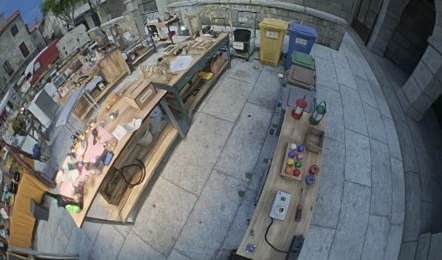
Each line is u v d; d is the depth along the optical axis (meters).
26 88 2.507
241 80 2.633
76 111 2.040
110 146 0.969
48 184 1.233
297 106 1.020
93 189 0.744
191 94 2.043
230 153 1.821
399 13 1.649
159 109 2.325
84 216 0.606
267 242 0.623
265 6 3.283
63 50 3.945
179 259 1.075
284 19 3.380
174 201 1.481
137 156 1.549
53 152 1.818
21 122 1.855
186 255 1.110
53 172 1.503
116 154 0.926
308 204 0.731
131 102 1.132
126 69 2.916
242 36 2.607
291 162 0.824
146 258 1.032
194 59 1.700
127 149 1.062
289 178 0.823
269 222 0.697
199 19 2.197
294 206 0.736
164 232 1.255
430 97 1.040
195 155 1.823
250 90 2.465
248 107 2.243
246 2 3.344
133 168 1.457
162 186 1.585
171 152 1.856
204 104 2.326
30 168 0.914
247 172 1.663
